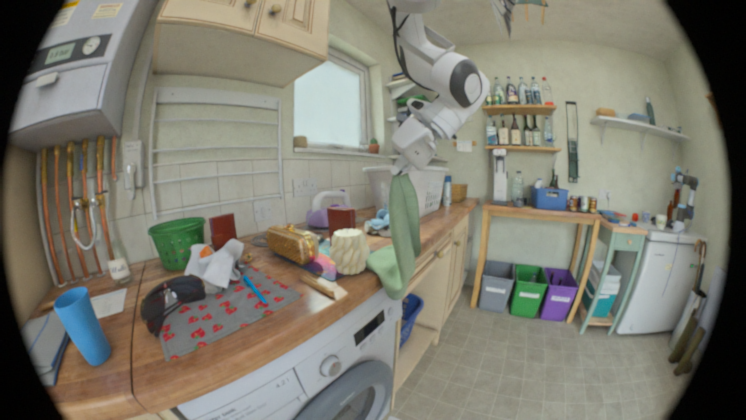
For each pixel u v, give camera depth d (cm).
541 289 115.4
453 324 138.4
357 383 38.2
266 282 39.8
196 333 21.0
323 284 40.1
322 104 119.2
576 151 109.4
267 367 25.1
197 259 37.1
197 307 27.2
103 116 17.2
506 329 118.8
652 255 41.3
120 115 27.8
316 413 29.1
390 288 42.6
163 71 37.5
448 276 110.2
